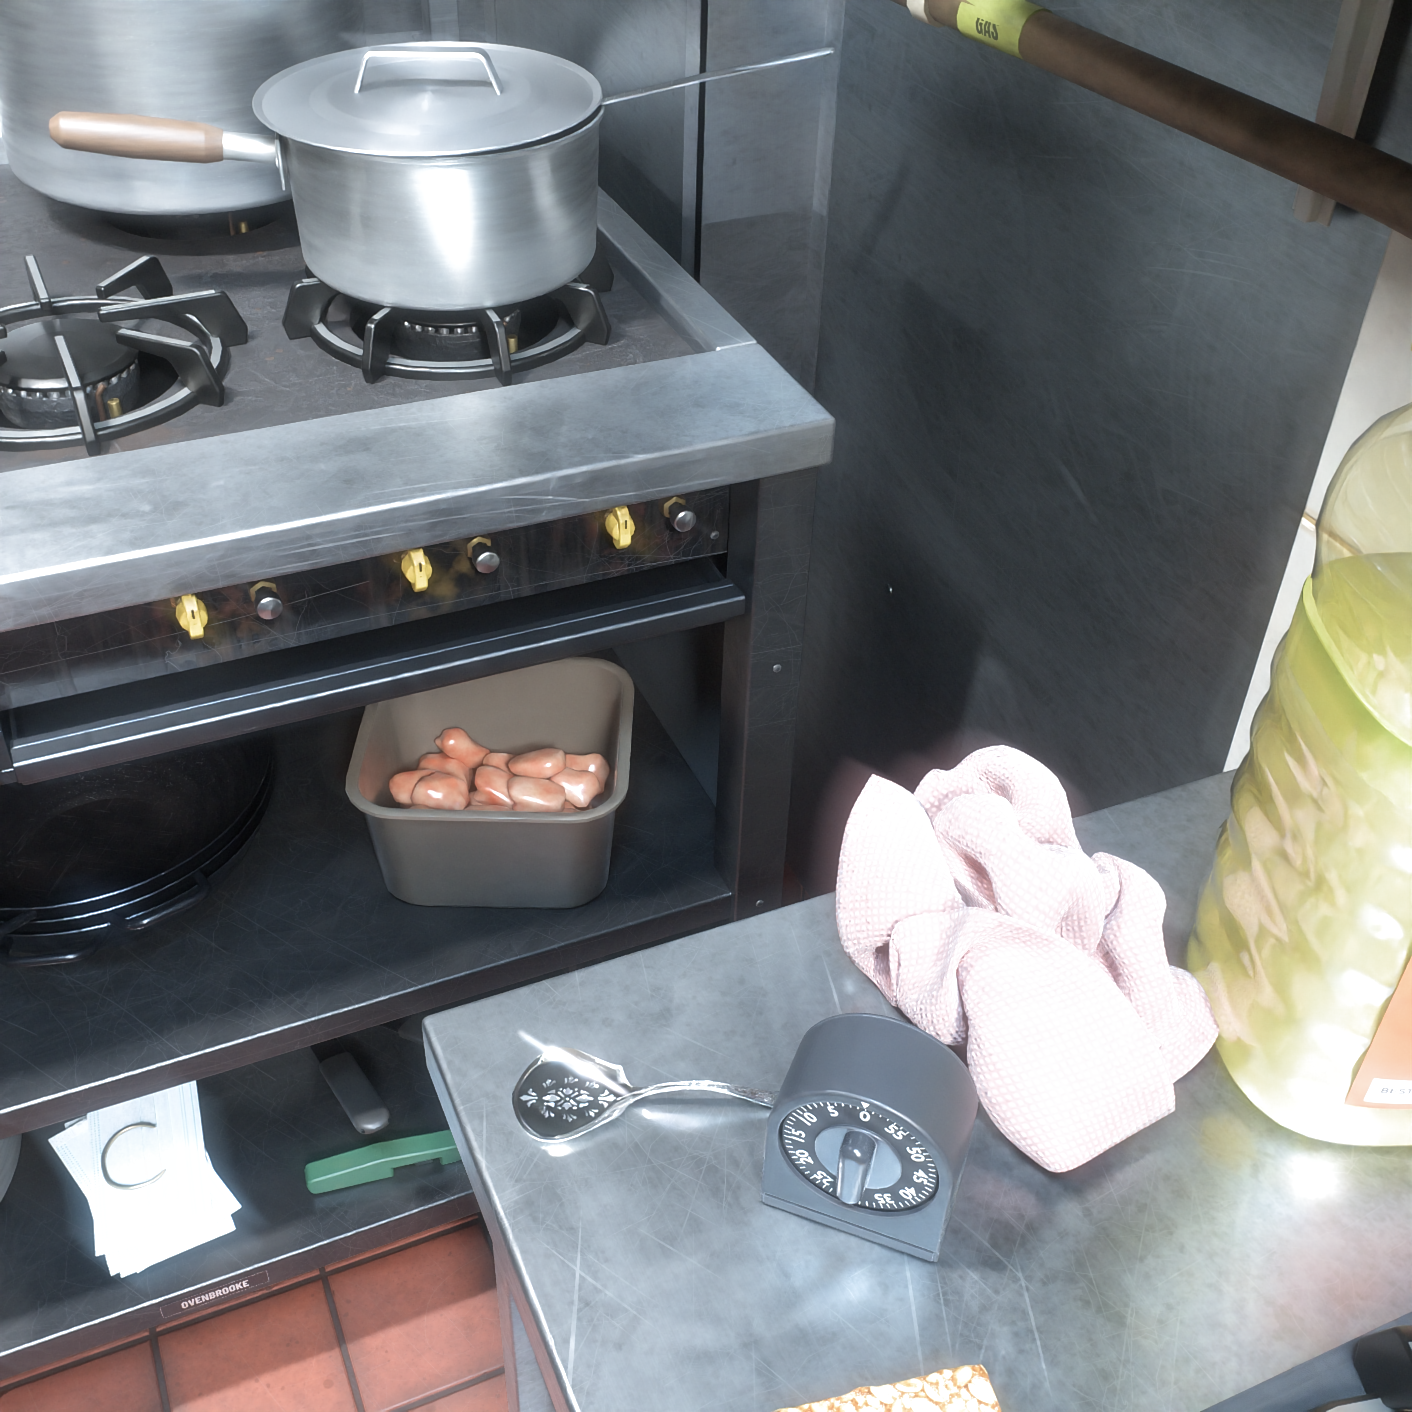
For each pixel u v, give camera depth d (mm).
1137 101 825
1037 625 1188
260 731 1293
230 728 1012
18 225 1300
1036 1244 633
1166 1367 594
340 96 1092
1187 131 809
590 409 1042
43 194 1234
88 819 1322
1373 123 792
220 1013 1204
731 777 1254
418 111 1070
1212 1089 696
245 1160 1424
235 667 1080
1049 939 670
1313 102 825
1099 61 837
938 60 1135
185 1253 1350
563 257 1117
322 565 948
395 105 1079
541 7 1555
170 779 1345
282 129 1050
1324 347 857
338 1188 1400
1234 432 939
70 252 1261
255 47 1164
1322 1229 643
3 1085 1146
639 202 1434
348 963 1247
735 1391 581
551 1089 684
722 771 1270
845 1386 584
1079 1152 645
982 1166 661
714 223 1329
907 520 1338
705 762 1405
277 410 1069
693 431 1024
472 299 1092
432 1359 1476
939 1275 621
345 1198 1397
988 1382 573
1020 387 1136
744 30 1239
